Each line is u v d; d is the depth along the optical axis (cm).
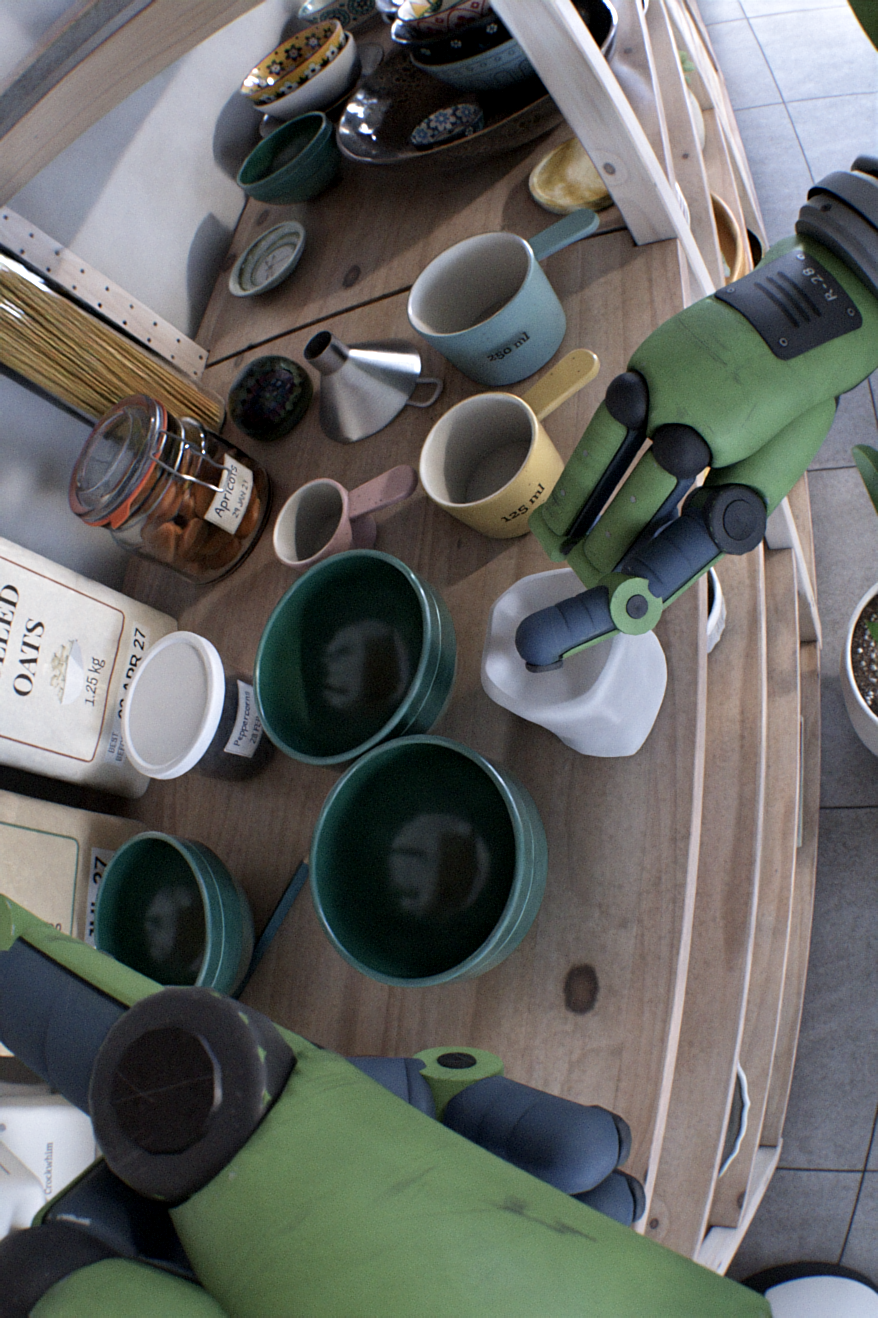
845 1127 92.7
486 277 49.7
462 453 46.7
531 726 41.4
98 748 51.9
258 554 57.0
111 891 46.1
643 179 41.5
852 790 110.6
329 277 64.5
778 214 147.0
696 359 20.5
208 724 44.0
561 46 32.6
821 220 20.0
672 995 33.1
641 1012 33.6
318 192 68.8
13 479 57.7
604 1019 34.4
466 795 39.8
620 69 54.7
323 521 53.3
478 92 58.2
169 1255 5.4
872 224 18.7
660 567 22.1
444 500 44.3
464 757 37.2
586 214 42.4
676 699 37.6
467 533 47.4
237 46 78.3
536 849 33.1
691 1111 49.2
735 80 165.8
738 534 21.9
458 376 51.9
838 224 19.3
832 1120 94.3
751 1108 69.8
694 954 53.5
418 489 50.6
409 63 65.7
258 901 47.5
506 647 35.7
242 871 48.9
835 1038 99.2
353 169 69.9
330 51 67.7
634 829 36.8
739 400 20.2
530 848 32.6
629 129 38.0
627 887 36.0
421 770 39.4
